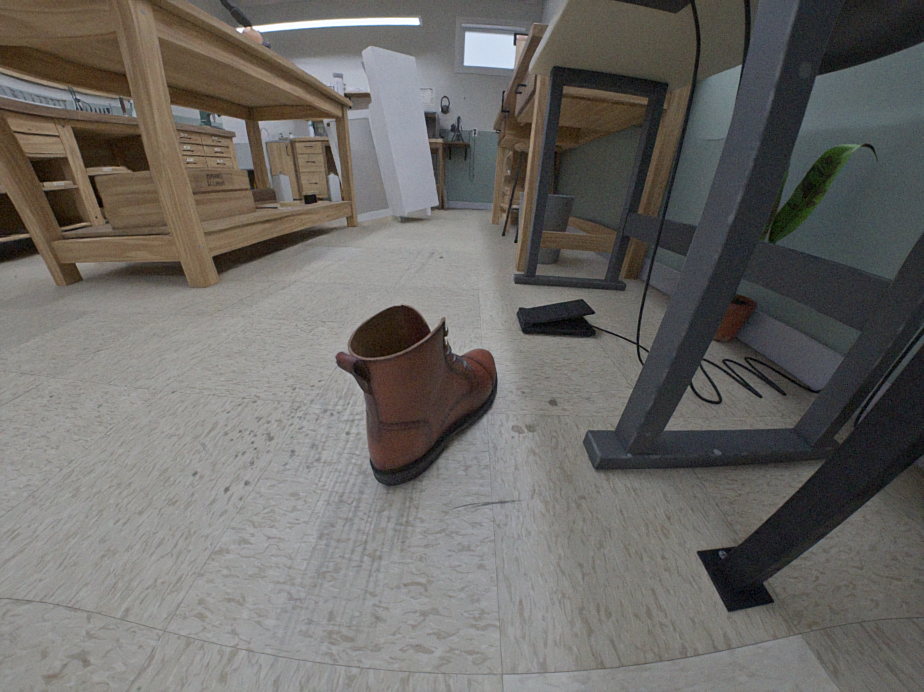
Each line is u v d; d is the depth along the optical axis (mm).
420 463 344
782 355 621
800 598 225
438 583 253
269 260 1237
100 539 240
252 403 448
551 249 1349
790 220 569
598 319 826
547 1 2912
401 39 3341
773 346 646
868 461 150
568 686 188
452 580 256
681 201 1010
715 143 836
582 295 1009
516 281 1073
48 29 538
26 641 169
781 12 153
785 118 179
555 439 420
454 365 371
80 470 301
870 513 295
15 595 189
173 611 204
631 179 920
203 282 895
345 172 2007
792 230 556
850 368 325
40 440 327
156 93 640
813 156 540
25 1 515
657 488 349
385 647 207
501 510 321
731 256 234
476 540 290
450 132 3895
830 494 171
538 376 561
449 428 400
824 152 472
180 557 243
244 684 173
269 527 284
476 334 704
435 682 189
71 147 1414
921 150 355
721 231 229
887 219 409
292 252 1383
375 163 2288
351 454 378
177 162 747
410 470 336
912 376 131
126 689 157
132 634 183
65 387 429
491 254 1520
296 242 1606
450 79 3575
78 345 552
